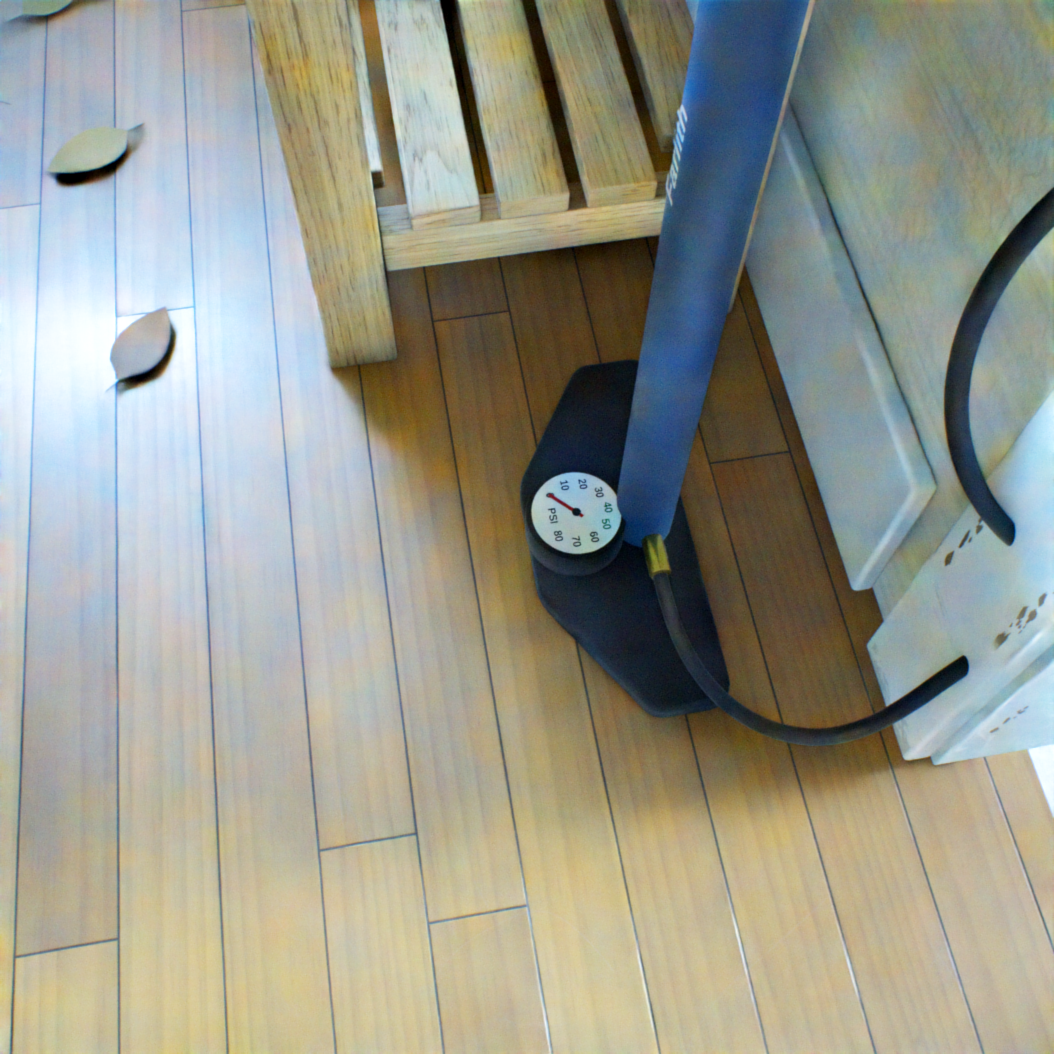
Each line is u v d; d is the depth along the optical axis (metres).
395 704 0.694
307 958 0.627
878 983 0.622
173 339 0.819
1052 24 0.460
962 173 0.546
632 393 0.780
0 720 0.689
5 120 0.918
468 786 0.671
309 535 0.747
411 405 0.794
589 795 0.669
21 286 0.841
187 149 0.904
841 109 0.674
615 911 0.639
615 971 0.625
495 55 0.768
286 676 0.702
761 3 0.378
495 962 0.627
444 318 0.829
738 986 0.621
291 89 0.594
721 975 0.624
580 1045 0.608
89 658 0.707
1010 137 0.501
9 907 0.639
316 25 0.563
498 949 0.630
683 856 0.653
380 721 0.689
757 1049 0.607
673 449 0.624
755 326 0.827
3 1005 0.616
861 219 0.668
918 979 0.623
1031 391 0.514
